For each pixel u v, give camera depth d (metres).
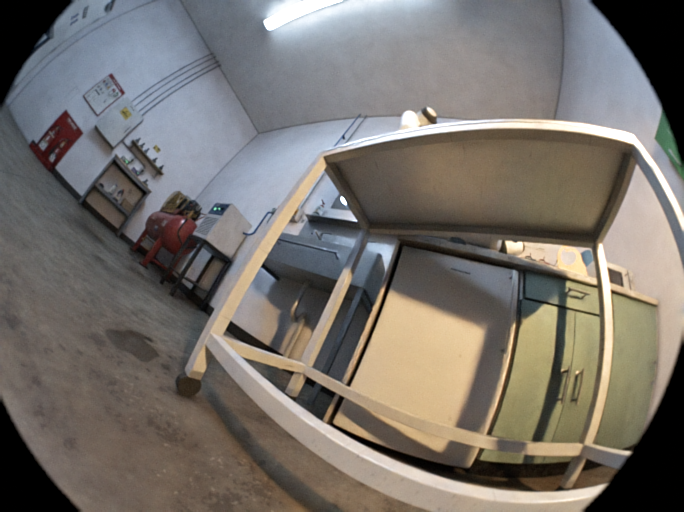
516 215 0.549
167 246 1.944
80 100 0.961
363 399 0.557
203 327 1.256
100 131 1.461
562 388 0.346
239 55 2.564
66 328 0.197
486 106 1.969
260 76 2.942
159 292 1.314
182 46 1.987
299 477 0.277
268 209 2.418
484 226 0.673
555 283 0.560
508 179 0.470
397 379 0.632
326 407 0.892
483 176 0.515
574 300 0.481
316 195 2.266
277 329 1.539
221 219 1.883
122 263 1.176
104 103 1.368
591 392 0.248
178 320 1.011
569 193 0.352
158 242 1.941
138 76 1.650
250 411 0.511
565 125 0.231
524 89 1.412
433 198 0.696
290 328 1.512
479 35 1.178
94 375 0.186
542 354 0.461
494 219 0.620
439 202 0.698
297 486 0.242
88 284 0.453
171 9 1.262
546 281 0.584
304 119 3.608
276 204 2.419
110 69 1.138
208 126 3.248
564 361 0.396
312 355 0.751
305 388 1.109
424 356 0.645
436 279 0.783
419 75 2.093
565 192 0.361
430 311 0.725
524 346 0.512
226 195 3.053
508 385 0.468
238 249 2.203
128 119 1.791
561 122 0.239
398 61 2.034
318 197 2.236
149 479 0.091
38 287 0.163
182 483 0.124
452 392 0.540
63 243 0.452
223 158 3.791
